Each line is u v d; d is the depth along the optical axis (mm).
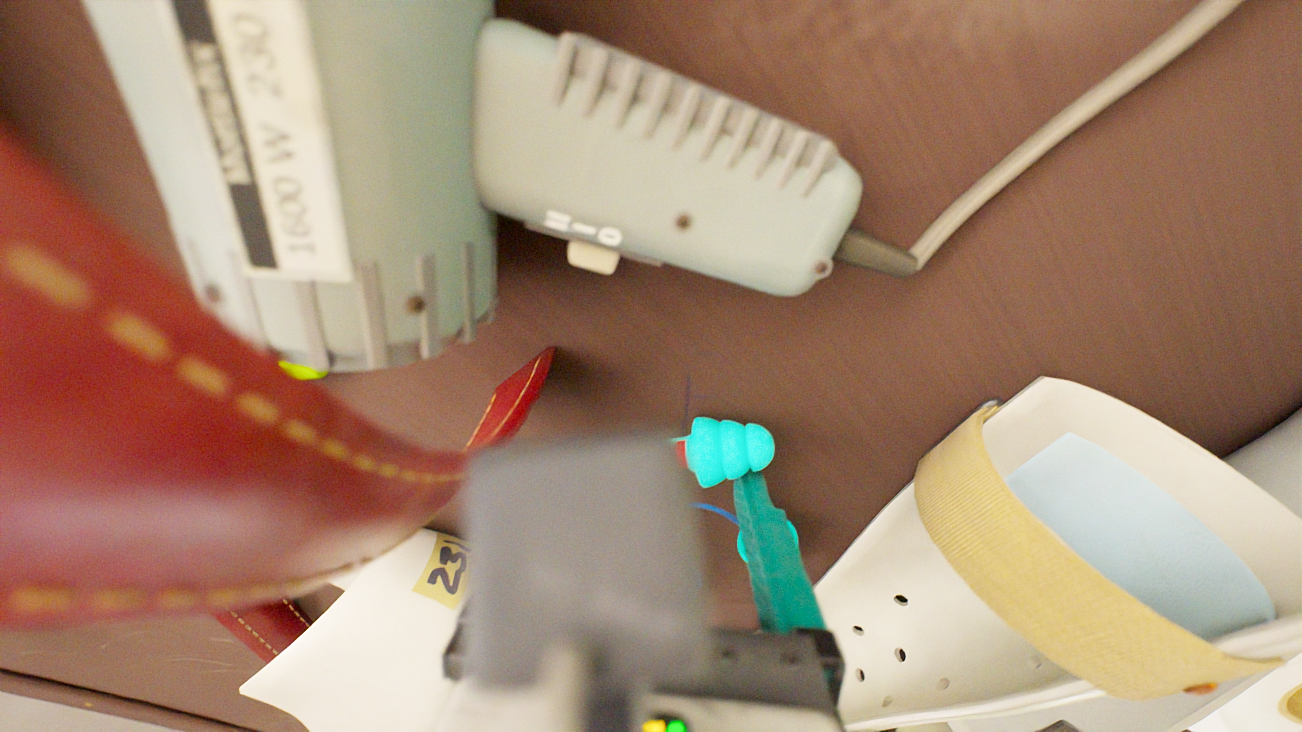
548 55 110
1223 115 155
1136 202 169
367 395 224
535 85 110
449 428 235
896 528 263
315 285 107
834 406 223
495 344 207
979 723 249
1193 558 191
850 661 307
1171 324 196
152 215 178
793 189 130
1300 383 210
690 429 232
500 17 142
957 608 262
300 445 67
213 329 52
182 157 95
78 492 51
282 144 92
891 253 159
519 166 118
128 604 63
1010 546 165
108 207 177
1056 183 166
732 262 139
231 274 105
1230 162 162
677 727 97
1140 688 158
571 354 209
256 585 80
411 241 111
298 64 86
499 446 52
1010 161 156
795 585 153
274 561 79
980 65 147
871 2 139
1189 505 198
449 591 238
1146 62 140
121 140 164
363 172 99
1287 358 204
